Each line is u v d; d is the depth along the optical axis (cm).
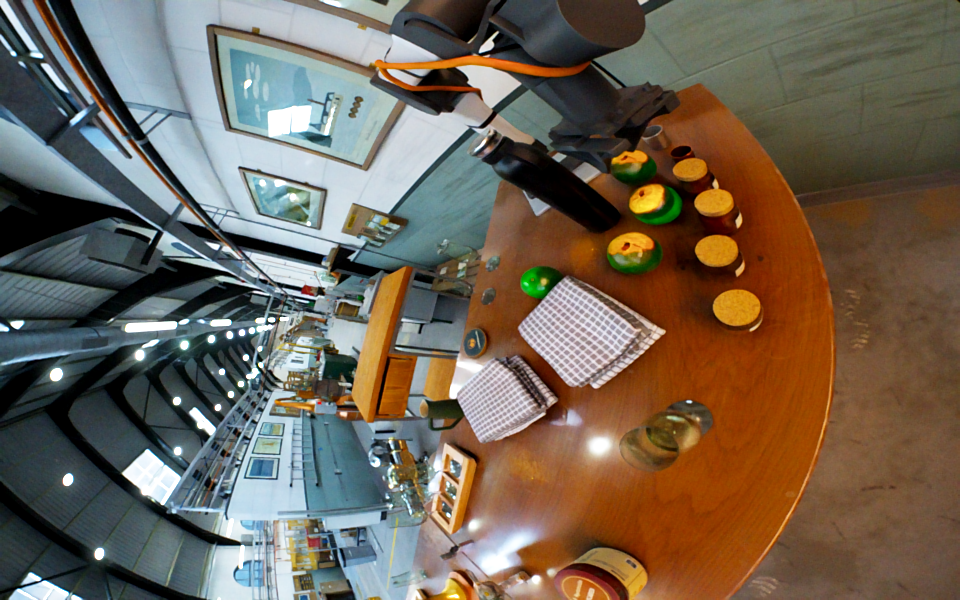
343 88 48.1
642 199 28.2
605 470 26.5
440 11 6.6
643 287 32.6
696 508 15.5
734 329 19.8
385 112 60.1
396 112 59.4
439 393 155.7
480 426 40.3
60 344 110.0
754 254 21.0
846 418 33.3
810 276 15.5
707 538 12.2
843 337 42.8
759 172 20.1
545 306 38.2
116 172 51.0
